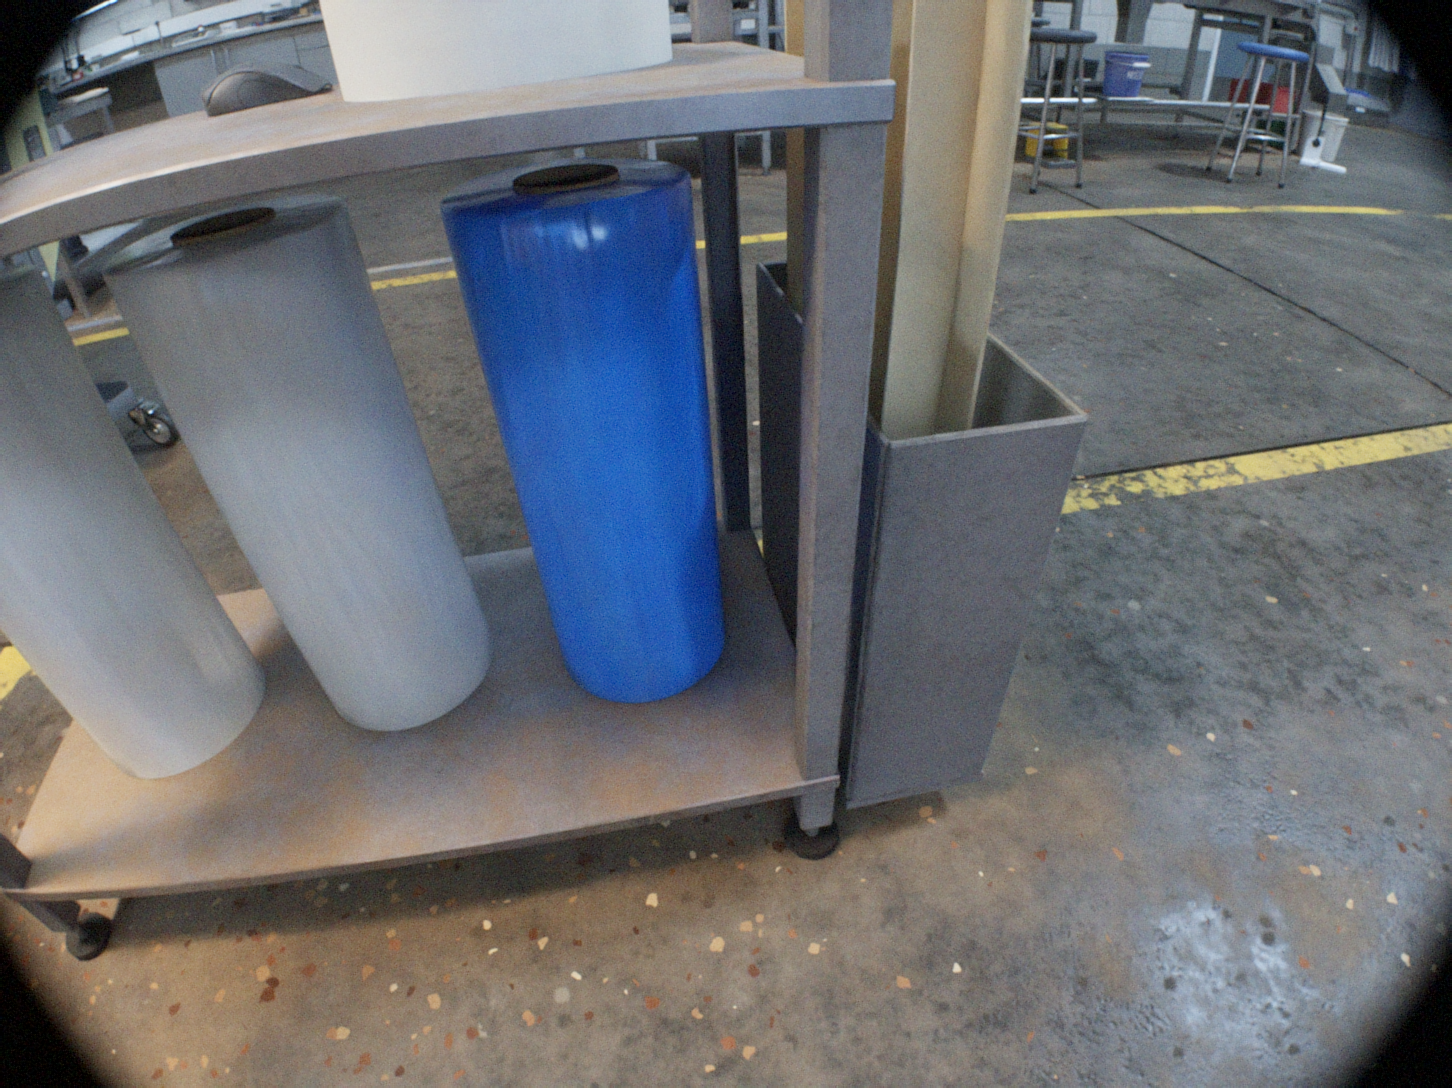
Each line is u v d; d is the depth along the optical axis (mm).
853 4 311
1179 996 629
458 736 751
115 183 290
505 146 320
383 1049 629
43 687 1002
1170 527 1182
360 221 3166
